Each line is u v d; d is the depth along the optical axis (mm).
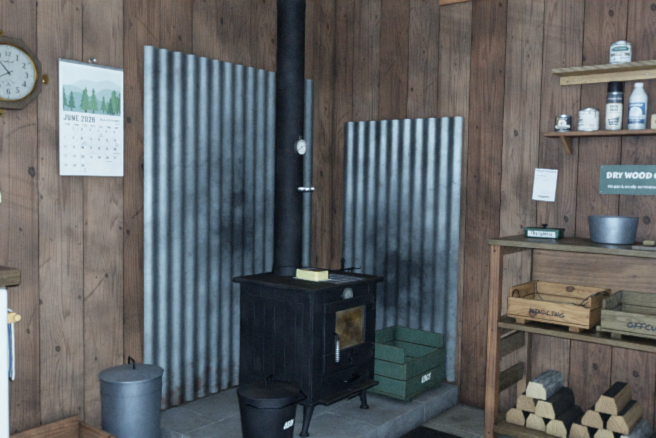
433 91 3431
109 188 2687
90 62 2576
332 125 3847
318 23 3695
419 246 3490
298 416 2902
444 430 3029
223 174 3139
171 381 2956
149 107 2771
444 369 3381
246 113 3239
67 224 2548
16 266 2397
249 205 3277
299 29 2885
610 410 2604
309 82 3595
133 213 2785
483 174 3274
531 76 3104
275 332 2743
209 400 3088
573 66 2981
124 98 2720
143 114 2799
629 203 2855
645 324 2486
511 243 2749
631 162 2844
